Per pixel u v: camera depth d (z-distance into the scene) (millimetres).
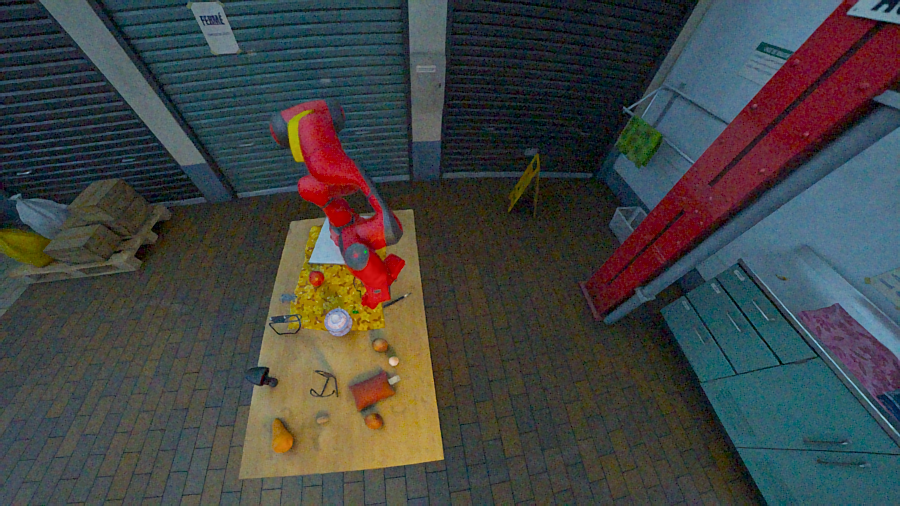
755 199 921
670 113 2101
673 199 1243
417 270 1200
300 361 934
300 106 634
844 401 923
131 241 2018
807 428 1043
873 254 1076
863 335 1038
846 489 911
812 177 741
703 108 1671
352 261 626
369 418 793
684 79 1916
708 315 1527
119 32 1311
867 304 1093
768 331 1199
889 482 800
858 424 882
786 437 1122
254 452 747
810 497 1024
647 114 2338
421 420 849
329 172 622
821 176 728
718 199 1021
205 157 2128
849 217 1146
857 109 610
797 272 1271
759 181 861
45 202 1833
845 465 899
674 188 1229
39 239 1731
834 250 1215
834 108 640
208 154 2132
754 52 1428
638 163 2063
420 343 1009
